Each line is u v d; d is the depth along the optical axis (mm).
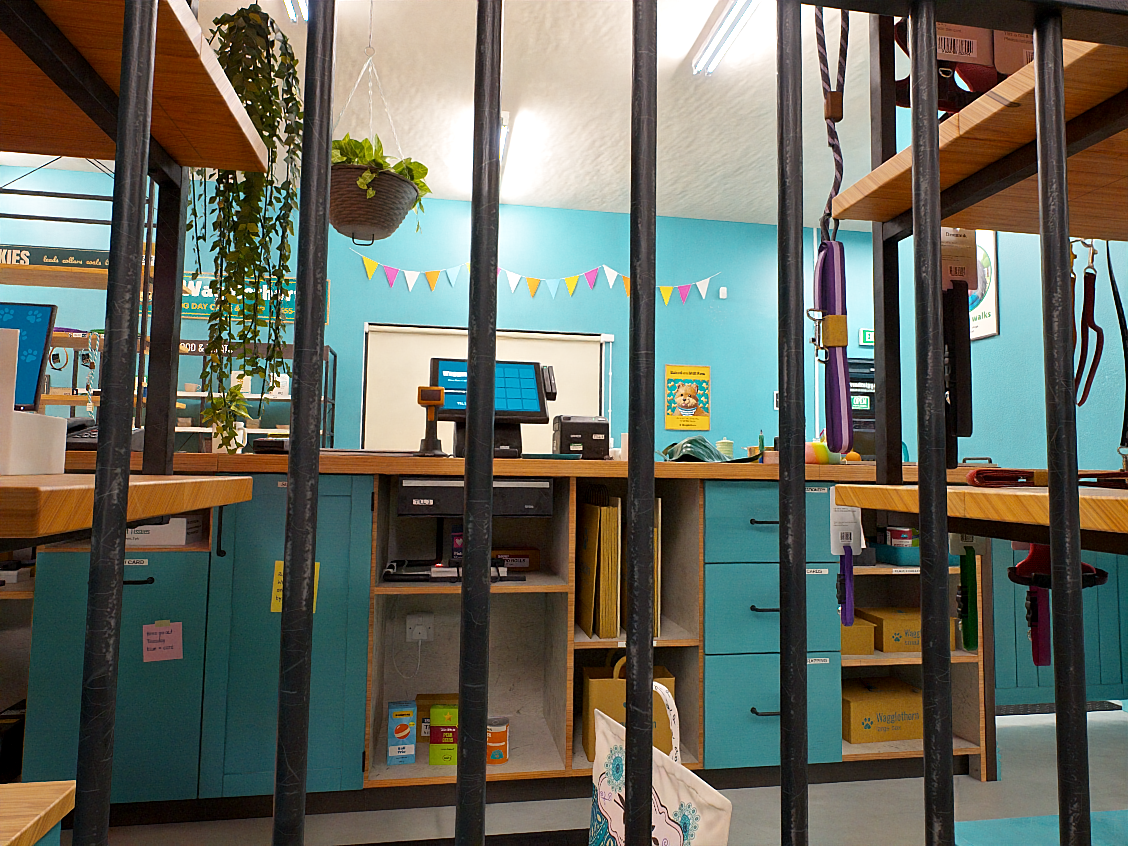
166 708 1745
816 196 6286
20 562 1861
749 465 1998
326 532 1842
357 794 1869
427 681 2291
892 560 2177
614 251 6726
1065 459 337
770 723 1997
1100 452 3040
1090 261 1061
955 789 2057
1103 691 2662
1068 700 330
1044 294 348
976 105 702
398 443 6326
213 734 1758
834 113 1042
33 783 731
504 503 1878
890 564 2194
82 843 257
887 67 995
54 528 399
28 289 5866
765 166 5687
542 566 2313
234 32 876
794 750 305
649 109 313
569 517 1962
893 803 1963
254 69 944
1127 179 822
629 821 293
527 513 1886
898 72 4328
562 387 6611
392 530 2304
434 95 4683
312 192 286
